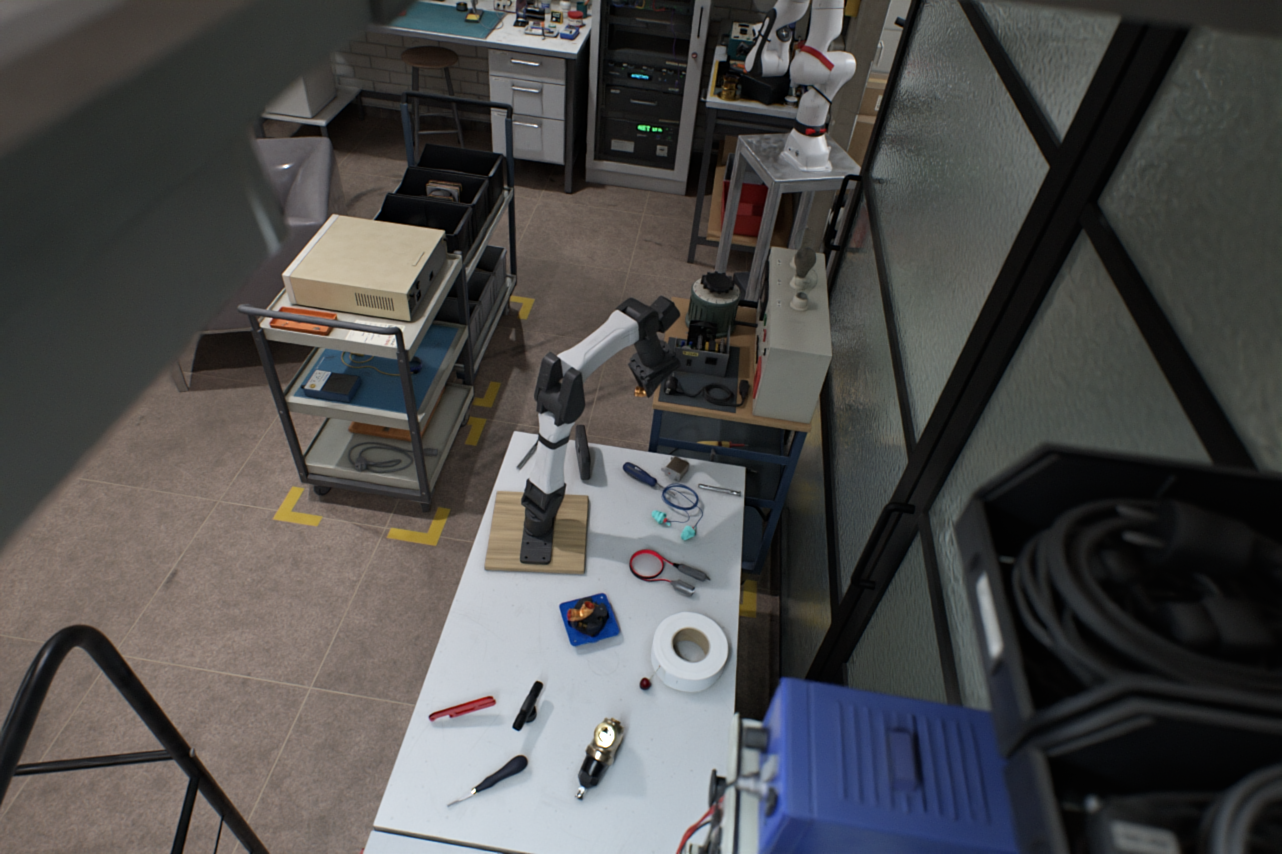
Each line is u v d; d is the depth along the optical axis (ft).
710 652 5.242
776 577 8.828
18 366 0.688
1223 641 1.226
